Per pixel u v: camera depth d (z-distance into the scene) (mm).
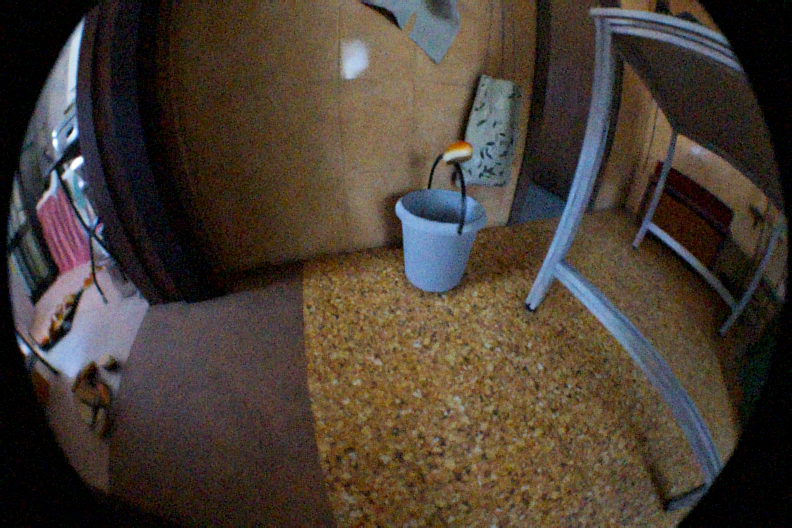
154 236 479
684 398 153
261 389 461
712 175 560
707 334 377
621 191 1493
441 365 551
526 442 360
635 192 1482
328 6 417
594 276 820
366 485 308
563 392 444
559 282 798
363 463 348
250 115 544
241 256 795
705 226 626
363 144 726
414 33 539
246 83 481
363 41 522
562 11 834
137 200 397
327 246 906
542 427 381
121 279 556
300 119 611
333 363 549
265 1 337
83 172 277
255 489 252
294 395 464
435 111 727
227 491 223
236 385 454
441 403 466
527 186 1065
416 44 566
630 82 821
